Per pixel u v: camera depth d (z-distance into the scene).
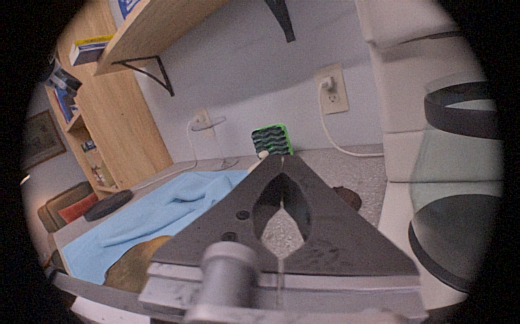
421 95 0.206
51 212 1.551
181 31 0.634
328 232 0.073
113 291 0.062
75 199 1.707
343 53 0.458
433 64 0.187
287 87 0.571
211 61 0.668
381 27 0.106
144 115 0.975
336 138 0.562
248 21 0.541
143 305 0.057
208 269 0.053
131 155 0.925
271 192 0.108
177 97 0.841
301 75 0.535
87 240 0.497
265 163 0.119
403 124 0.229
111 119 0.857
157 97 0.917
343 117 0.526
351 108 0.506
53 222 1.558
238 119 0.719
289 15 0.480
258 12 0.515
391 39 0.103
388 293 0.055
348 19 0.420
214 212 0.084
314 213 0.082
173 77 0.801
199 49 0.671
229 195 0.093
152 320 0.057
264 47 0.553
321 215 0.081
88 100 0.782
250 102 0.660
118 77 0.877
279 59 0.546
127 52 0.627
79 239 0.518
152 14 0.457
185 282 0.061
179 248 0.069
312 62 0.505
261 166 0.116
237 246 0.055
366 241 0.068
